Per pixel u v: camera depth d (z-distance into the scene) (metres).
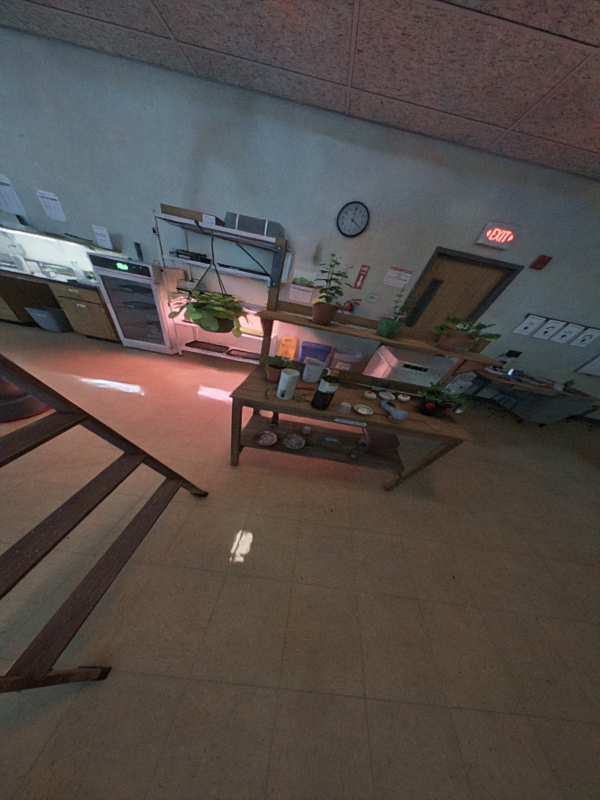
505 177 1.794
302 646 0.768
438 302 2.625
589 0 0.849
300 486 1.374
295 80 1.447
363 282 2.454
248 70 1.447
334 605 0.885
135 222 2.251
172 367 2.511
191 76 1.586
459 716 0.698
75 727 0.566
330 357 3.216
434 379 1.668
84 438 1.387
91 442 1.370
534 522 1.475
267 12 1.108
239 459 1.476
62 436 1.369
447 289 2.515
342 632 0.819
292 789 0.548
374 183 1.889
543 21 0.932
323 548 1.071
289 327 2.933
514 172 1.771
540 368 3.024
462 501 1.520
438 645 0.837
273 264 0.893
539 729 0.705
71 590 0.783
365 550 1.101
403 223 2.061
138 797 0.507
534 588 1.092
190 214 1.831
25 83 1.679
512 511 1.526
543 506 1.629
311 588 0.920
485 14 0.951
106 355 2.465
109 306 2.374
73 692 0.609
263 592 0.879
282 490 1.322
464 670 0.791
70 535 0.926
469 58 1.120
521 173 1.771
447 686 0.749
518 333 2.692
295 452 1.332
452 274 2.404
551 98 1.226
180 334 2.813
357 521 1.234
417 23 1.026
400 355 1.798
